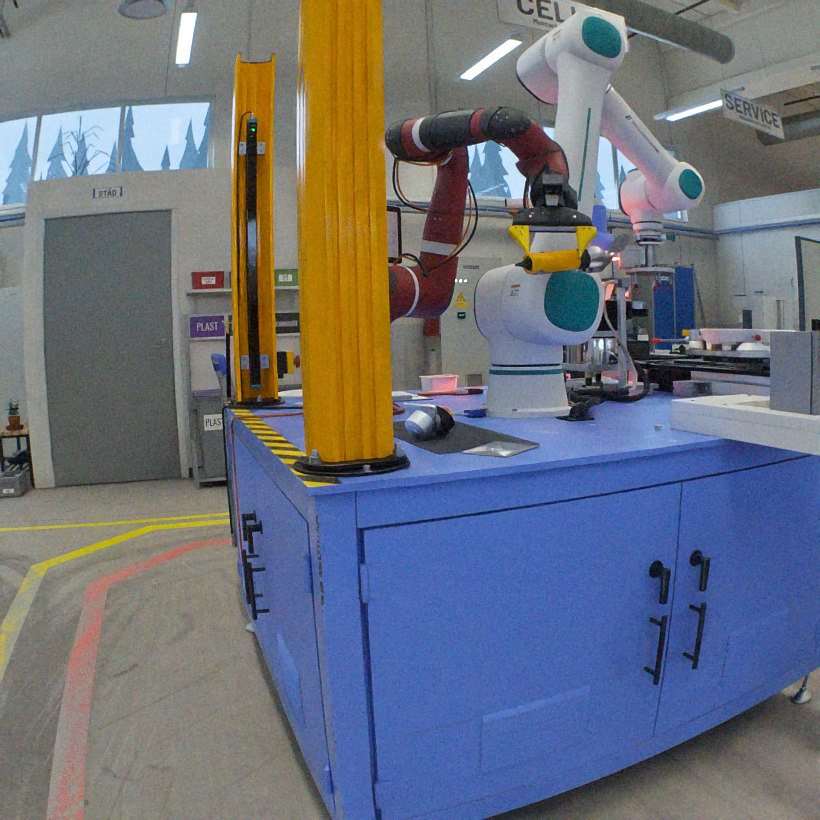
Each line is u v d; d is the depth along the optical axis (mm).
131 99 6462
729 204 9017
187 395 4902
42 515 3795
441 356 7497
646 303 2080
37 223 4366
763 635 1328
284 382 5197
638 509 1143
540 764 1138
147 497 4342
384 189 1020
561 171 1318
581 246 1240
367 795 1015
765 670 1366
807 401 1036
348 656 977
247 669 1985
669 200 1762
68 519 3728
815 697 1492
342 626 968
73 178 4426
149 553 3142
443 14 7563
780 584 1337
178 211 4763
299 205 1024
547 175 1231
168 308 4822
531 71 1623
